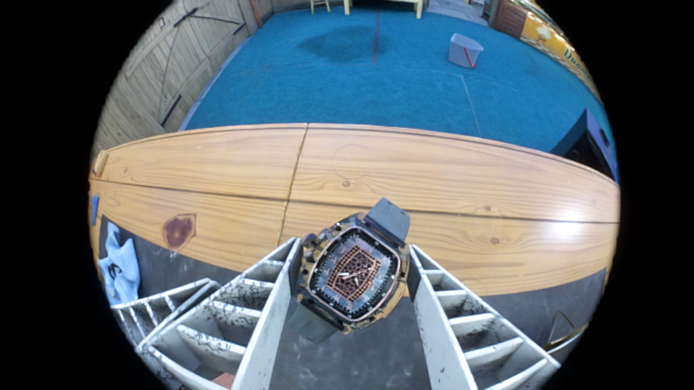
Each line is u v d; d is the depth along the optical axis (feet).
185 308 0.212
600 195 0.929
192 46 4.909
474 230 0.938
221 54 6.664
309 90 5.832
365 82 5.845
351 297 0.288
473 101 5.447
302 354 0.759
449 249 0.913
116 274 0.758
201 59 5.650
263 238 0.977
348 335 0.790
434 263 0.296
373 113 5.313
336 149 1.151
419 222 0.971
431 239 0.937
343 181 1.073
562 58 7.009
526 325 0.715
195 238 0.988
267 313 0.182
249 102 5.856
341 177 1.082
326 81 5.959
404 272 0.294
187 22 4.000
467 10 9.356
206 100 6.224
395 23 7.683
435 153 1.113
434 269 0.293
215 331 0.183
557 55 7.128
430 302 0.225
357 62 6.313
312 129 1.218
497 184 1.024
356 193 1.044
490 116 5.206
